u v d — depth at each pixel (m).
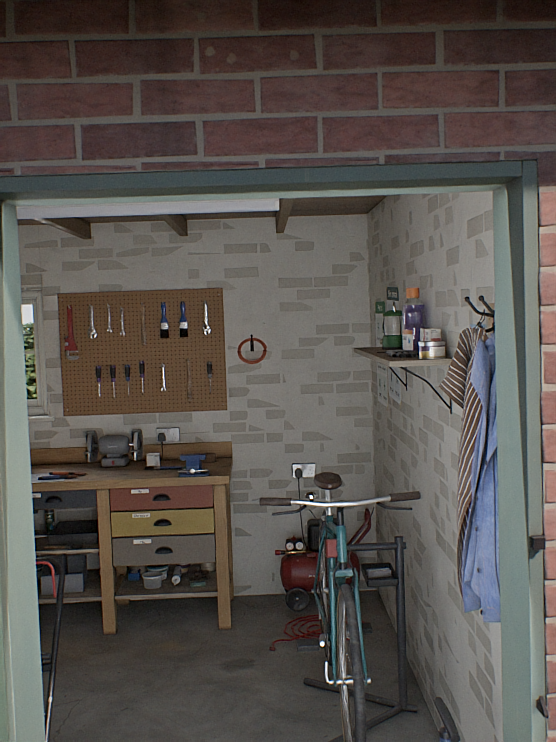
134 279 5.626
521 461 1.758
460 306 3.130
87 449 5.542
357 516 5.759
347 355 5.691
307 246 5.639
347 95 1.662
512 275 1.773
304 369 5.690
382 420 5.269
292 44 1.653
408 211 4.117
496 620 2.245
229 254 5.630
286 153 1.667
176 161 1.664
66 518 5.714
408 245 4.151
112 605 5.135
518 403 1.764
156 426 5.690
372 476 5.746
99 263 5.614
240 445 5.711
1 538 1.705
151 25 1.644
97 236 5.603
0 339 1.726
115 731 3.943
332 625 3.325
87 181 1.665
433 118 1.669
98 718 4.076
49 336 5.636
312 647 3.668
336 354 5.688
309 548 5.476
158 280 5.630
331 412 5.712
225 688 4.353
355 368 5.697
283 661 4.663
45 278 5.612
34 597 1.907
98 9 1.642
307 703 4.155
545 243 1.689
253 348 5.669
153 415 5.685
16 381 1.829
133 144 1.657
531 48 1.664
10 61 1.642
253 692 4.296
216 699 4.233
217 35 1.651
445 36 1.659
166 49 1.647
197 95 1.655
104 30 1.644
